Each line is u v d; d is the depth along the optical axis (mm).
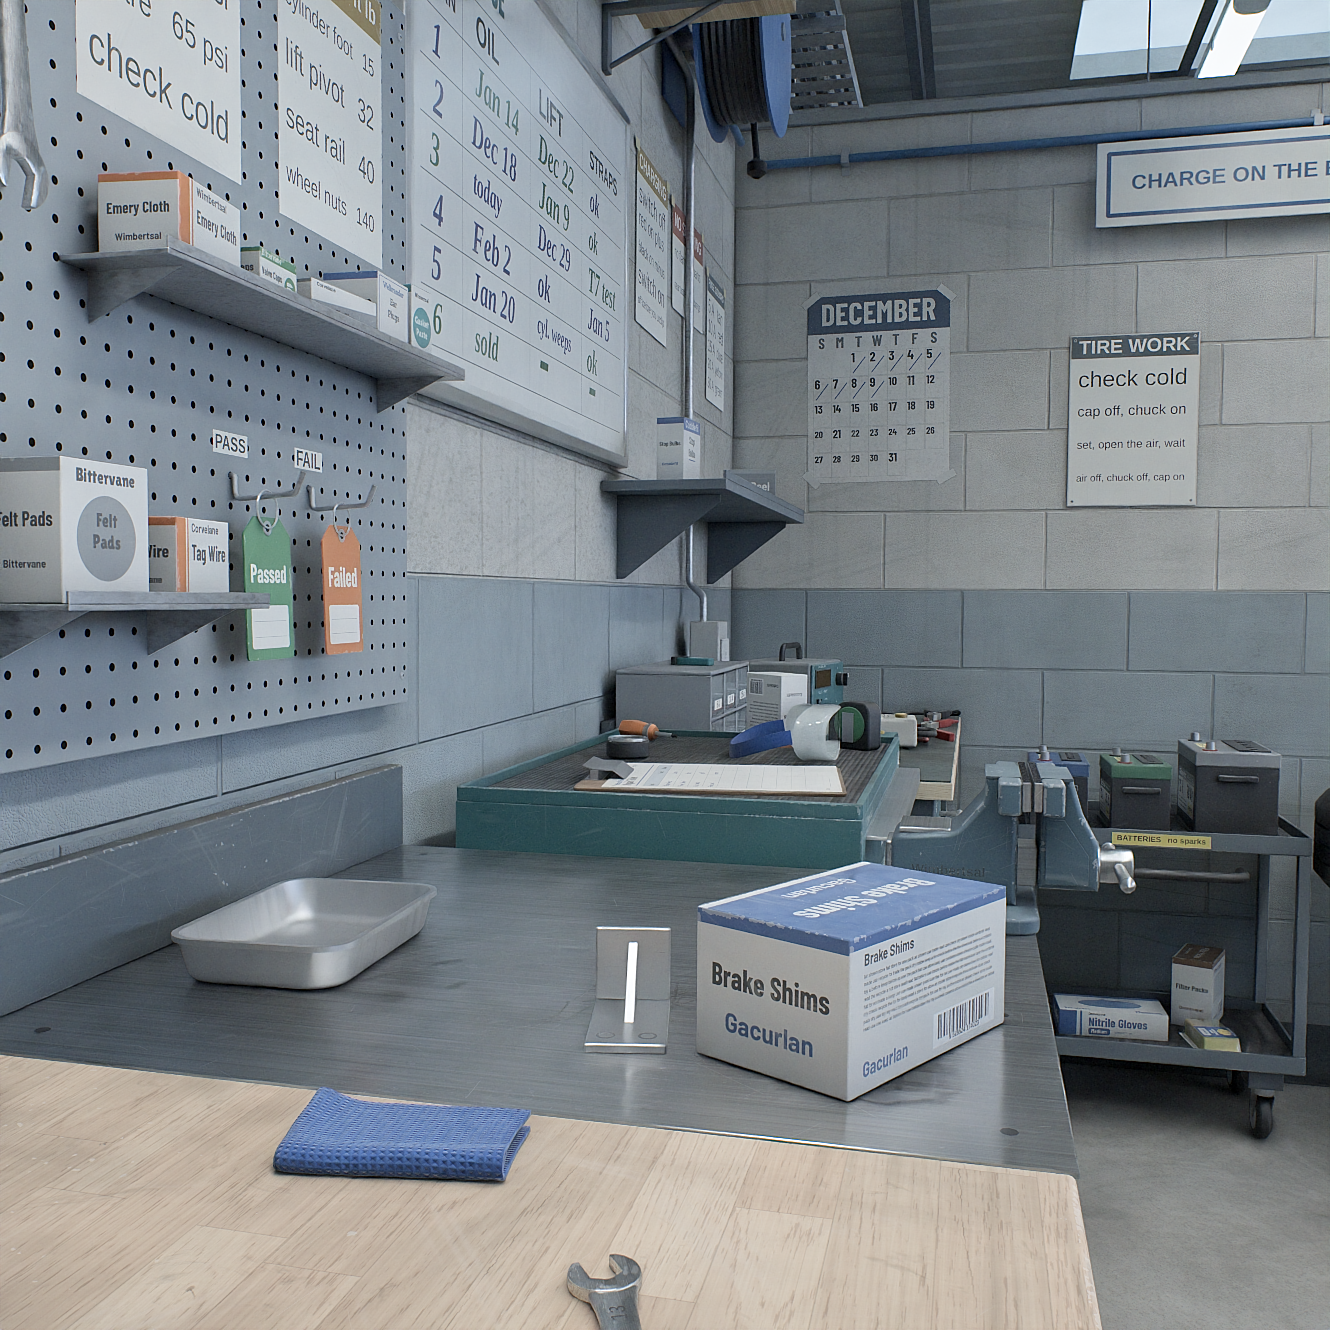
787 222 3285
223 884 1062
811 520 3304
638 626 2442
